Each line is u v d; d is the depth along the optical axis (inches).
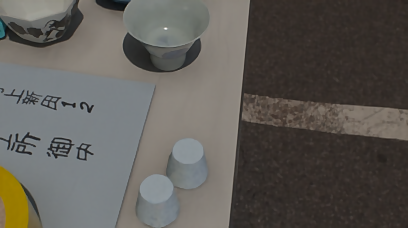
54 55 21.44
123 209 17.19
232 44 22.43
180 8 21.00
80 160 18.12
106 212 16.92
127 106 19.75
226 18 23.47
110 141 18.69
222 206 17.46
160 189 16.22
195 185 17.73
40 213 16.77
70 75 20.59
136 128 19.12
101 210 16.95
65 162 18.03
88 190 17.39
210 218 17.15
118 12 23.33
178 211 17.10
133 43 22.14
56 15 19.94
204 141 19.11
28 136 18.64
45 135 18.70
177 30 21.41
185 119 19.70
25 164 17.89
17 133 18.69
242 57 21.96
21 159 18.01
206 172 17.93
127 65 21.31
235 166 18.54
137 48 21.96
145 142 18.94
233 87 20.86
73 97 19.89
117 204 17.12
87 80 20.47
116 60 21.45
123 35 22.41
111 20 22.97
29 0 22.17
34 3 22.31
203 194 17.71
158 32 21.34
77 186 17.46
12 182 15.15
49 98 19.79
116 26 22.75
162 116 19.74
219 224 17.03
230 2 24.19
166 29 21.44
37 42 21.87
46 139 18.60
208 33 22.78
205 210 17.33
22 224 14.41
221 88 20.79
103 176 17.76
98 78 20.57
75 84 20.30
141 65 21.35
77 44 21.92
